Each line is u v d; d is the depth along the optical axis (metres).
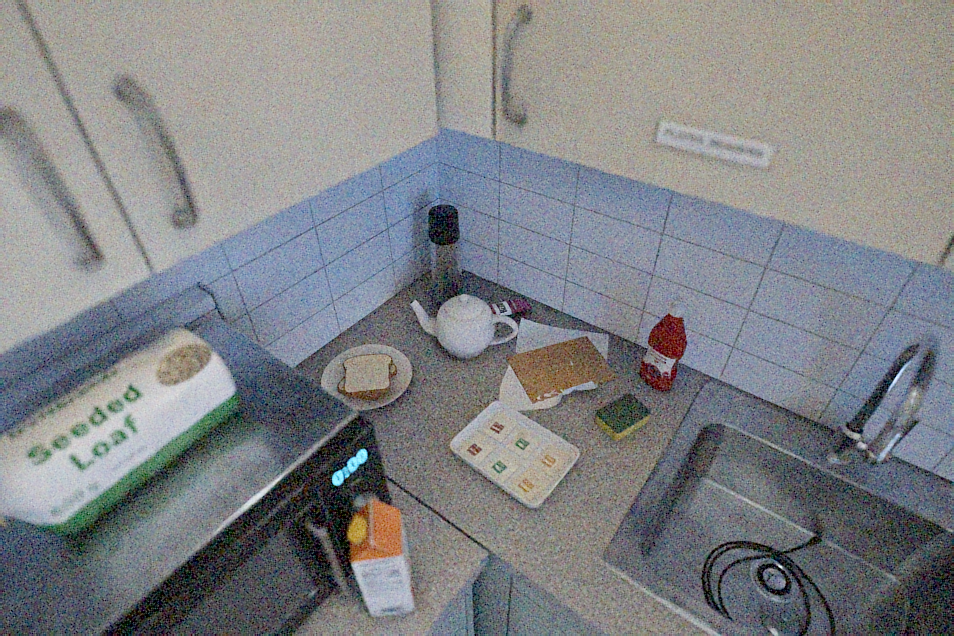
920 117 0.469
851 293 0.890
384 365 1.168
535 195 1.197
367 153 0.705
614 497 0.949
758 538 1.058
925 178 0.491
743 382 1.121
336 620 0.801
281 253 1.059
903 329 0.869
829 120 0.514
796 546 1.043
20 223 0.430
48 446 0.553
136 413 0.604
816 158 0.539
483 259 1.420
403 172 1.249
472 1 0.684
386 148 0.729
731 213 0.945
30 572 0.572
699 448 1.106
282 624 0.741
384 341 1.275
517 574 0.867
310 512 0.685
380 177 1.195
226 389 0.689
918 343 0.768
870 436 1.006
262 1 0.515
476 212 1.341
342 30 0.600
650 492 0.951
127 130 0.467
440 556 0.874
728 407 1.095
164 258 0.540
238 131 0.550
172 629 0.565
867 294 0.875
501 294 1.405
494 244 1.363
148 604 0.547
